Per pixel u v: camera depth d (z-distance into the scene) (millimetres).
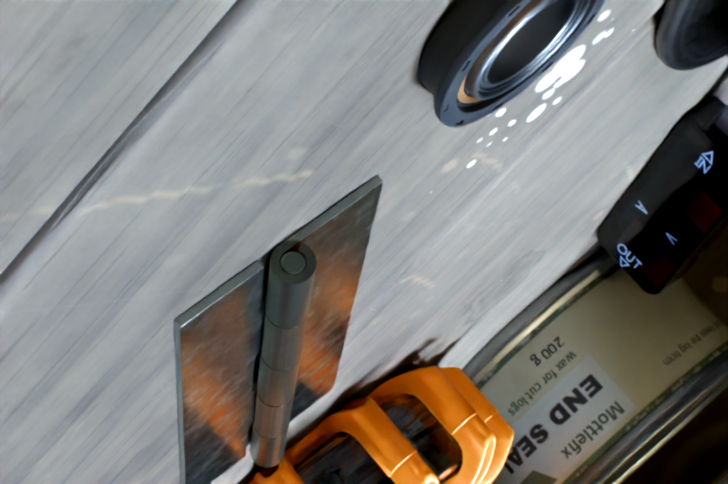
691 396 422
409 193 263
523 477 432
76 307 198
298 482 340
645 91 325
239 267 231
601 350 425
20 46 140
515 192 315
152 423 264
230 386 273
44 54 144
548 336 427
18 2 134
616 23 270
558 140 306
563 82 276
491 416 387
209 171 194
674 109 360
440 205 283
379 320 320
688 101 364
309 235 237
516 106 267
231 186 203
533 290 417
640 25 282
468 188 287
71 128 159
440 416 365
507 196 313
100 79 155
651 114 347
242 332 252
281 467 340
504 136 276
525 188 319
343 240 251
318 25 182
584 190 361
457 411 363
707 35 299
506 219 329
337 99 205
